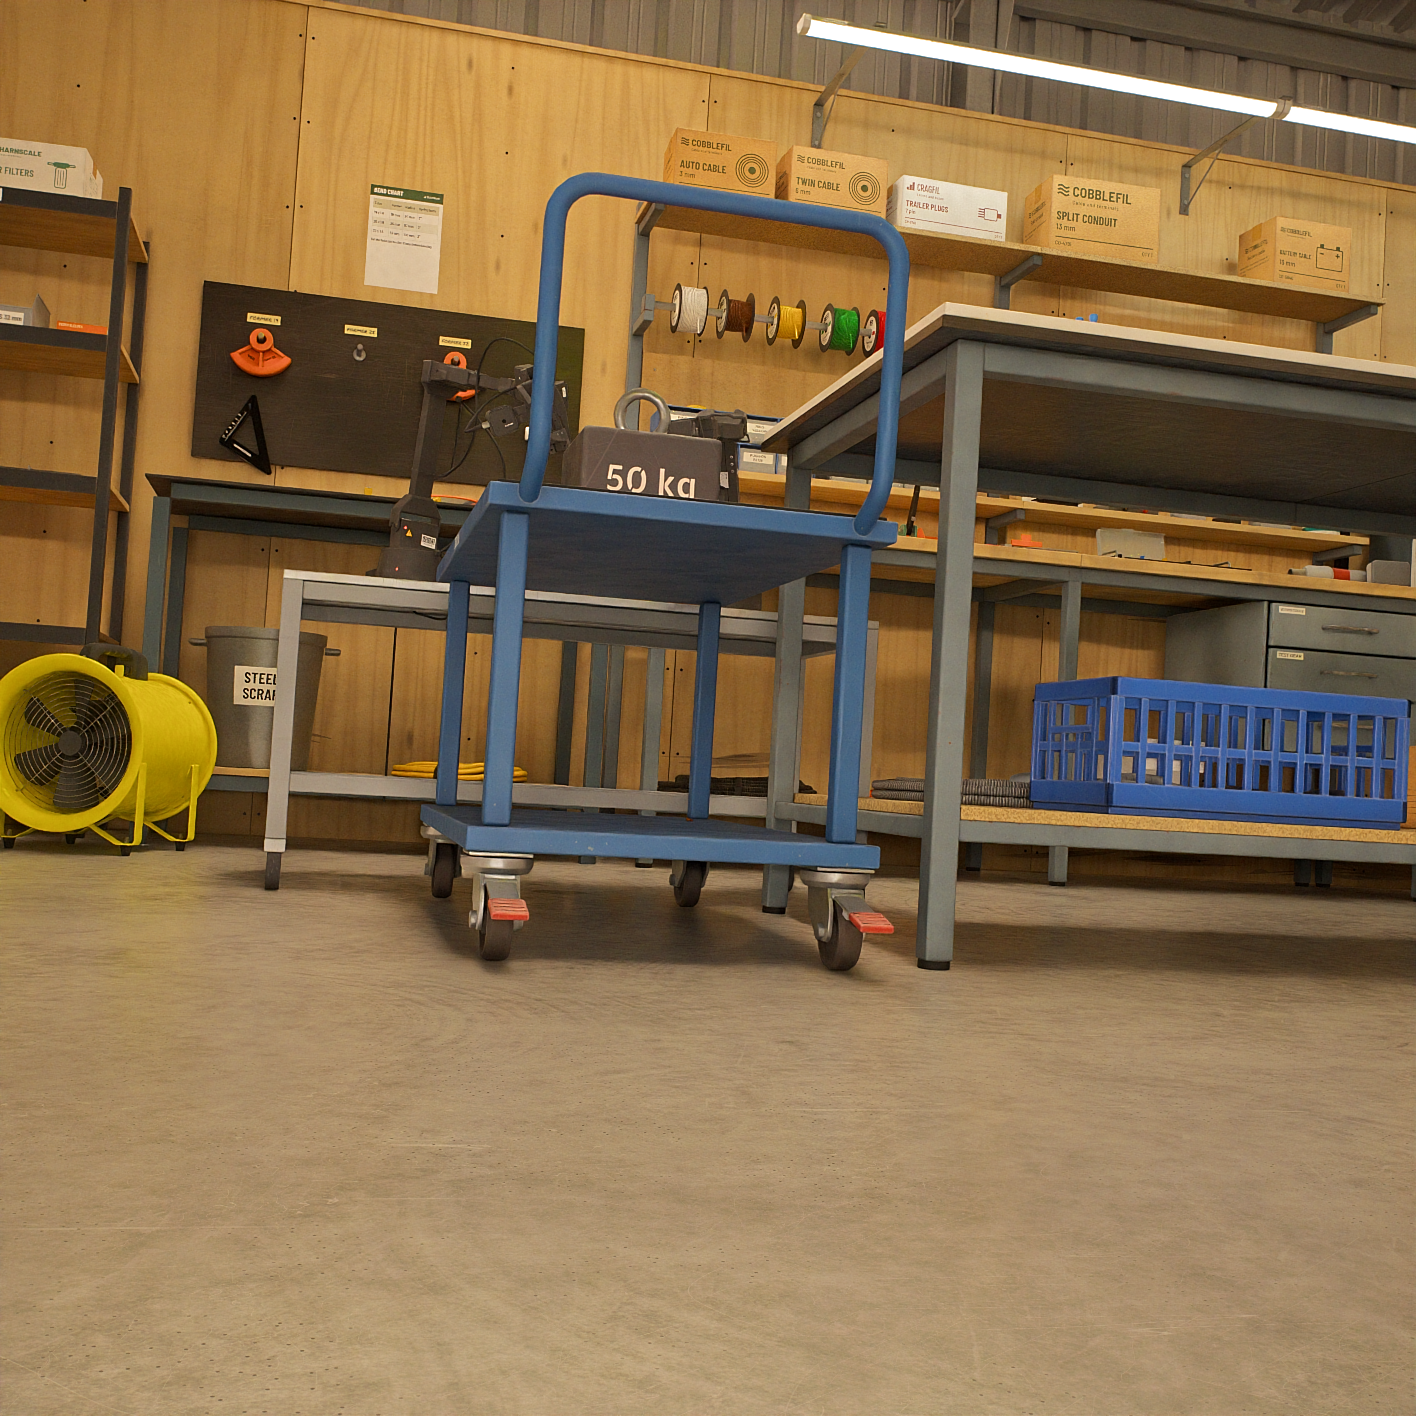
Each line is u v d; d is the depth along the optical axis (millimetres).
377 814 4537
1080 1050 1518
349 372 4529
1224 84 5569
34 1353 618
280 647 2774
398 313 4567
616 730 4639
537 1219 843
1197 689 2300
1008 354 2176
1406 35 5760
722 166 4527
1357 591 4553
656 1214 866
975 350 2164
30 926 2020
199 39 4472
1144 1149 1100
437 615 3284
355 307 4538
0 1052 1203
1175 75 5522
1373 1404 648
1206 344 2210
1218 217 5243
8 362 4218
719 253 4825
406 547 3010
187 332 4444
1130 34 5465
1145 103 5491
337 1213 832
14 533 4321
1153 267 4823
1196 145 5535
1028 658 5039
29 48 4362
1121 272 4870
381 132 4588
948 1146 1074
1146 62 5496
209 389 4435
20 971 1626
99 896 2466
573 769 4677
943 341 2180
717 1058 1359
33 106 4361
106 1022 1359
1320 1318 754
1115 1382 655
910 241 4705
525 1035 1418
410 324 4574
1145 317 5169
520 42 4693
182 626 4421
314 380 4505
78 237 4201
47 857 3215
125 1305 677
